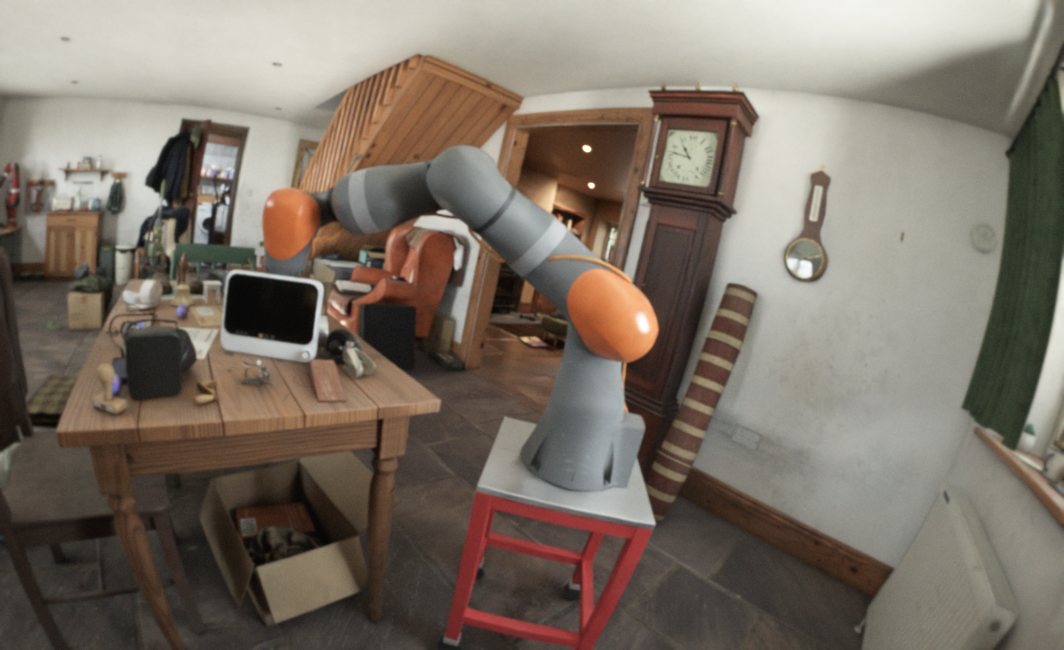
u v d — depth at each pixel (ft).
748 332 6.162
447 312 11.944
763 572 4.992
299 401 2.303
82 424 1.347
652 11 4.428
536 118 9.207
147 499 2.167
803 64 4.250
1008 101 2.059
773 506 5.776
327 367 2.710
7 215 7.653
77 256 10.123
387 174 2.497
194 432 1.754
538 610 4.009
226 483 3.664
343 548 3.340
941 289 3.853
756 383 6.075
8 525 1.243
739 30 4.141
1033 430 2.159
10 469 2.361
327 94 11.154
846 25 2.956
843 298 5.008
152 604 1.825
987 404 2.678
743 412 6.233
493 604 3.987
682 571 4.945
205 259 4.895
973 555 1.674
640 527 2.635
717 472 6.537
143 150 11.547
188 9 4.732
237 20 5.590
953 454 3.677
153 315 2.266
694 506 6.672
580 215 23.350
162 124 11.700
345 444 2.629
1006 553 1.494
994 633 1.020
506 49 6.824
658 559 5.156
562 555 4.057
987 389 2.695
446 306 11.975
